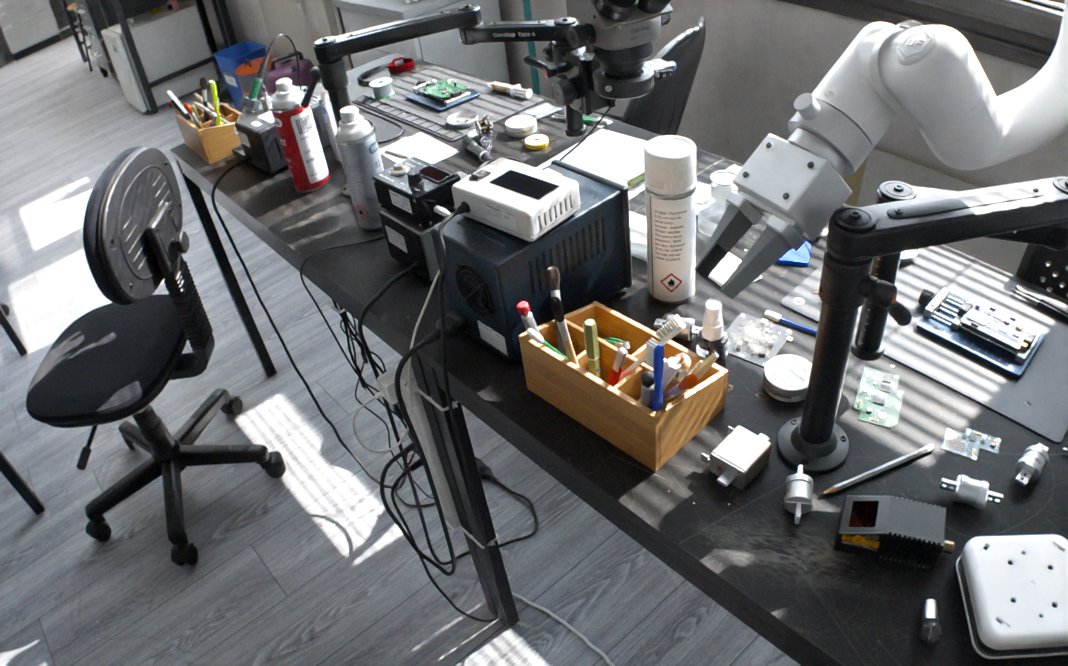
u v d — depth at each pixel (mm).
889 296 604
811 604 646
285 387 2083
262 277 2540
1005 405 789
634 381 806
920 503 663
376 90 1682
